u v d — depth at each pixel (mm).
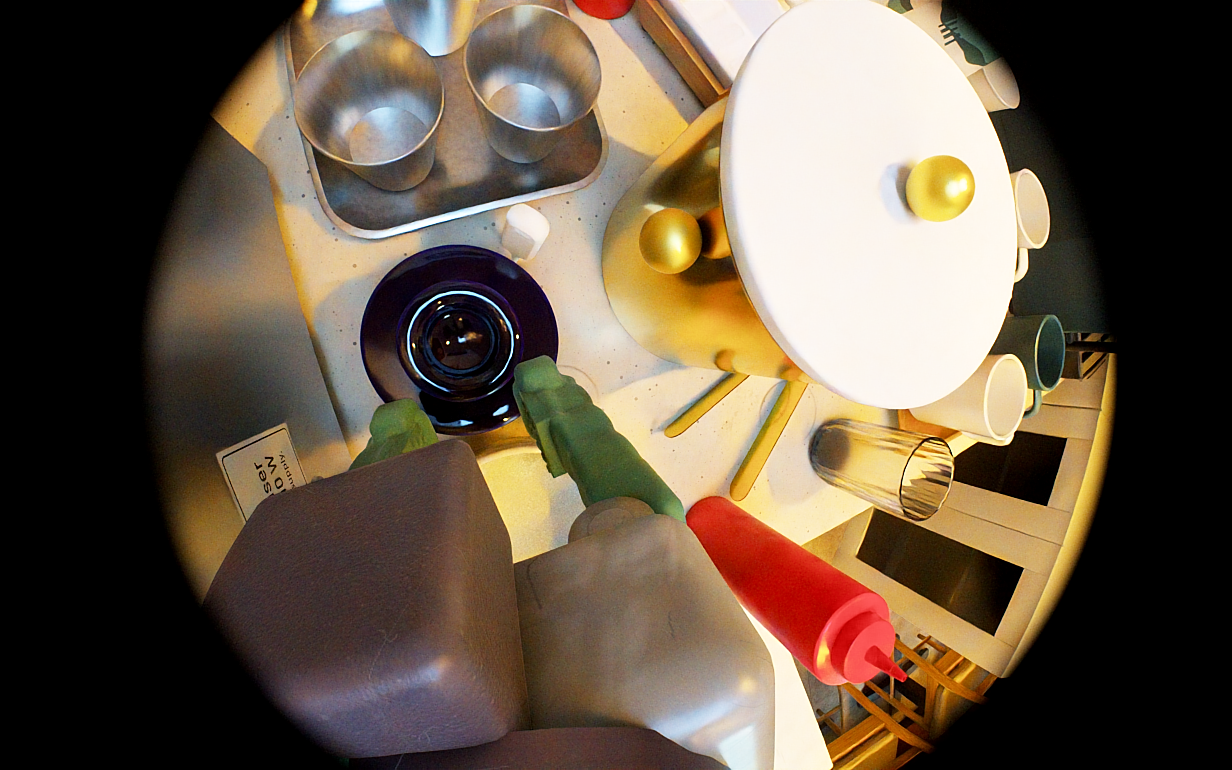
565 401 141
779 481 375
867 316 152
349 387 262
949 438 424
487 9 269
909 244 158
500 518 62
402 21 217
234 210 173
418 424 147
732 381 335
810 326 144
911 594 1243
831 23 140
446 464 52
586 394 144
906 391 162
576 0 283
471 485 52
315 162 231
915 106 156
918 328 162
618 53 302
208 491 114
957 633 1050
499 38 219
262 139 232
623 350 320
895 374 159
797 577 231
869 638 193
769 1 288
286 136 237
